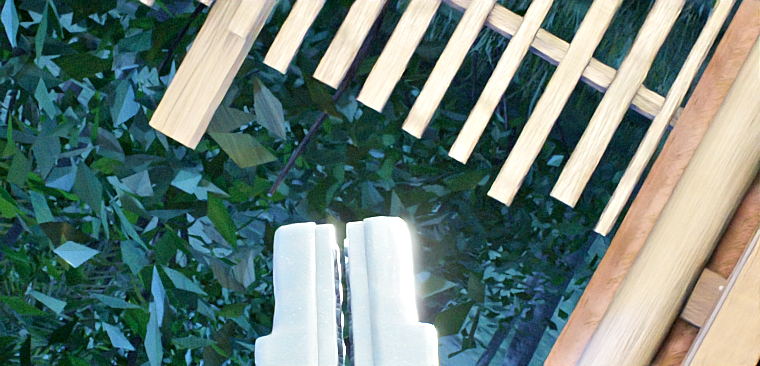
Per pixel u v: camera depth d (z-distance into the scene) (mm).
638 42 2060
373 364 242
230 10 2239
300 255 268
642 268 1878
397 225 275
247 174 4661
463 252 8863
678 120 1954
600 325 1900
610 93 2061
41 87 4003
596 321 1962
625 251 1962
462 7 2147
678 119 1954
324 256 268
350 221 6025
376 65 2139
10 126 4301
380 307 253
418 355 243
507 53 2098
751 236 1768
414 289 4008
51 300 4027
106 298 3957
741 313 1284
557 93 2077
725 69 1960
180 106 2240
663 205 1959
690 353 1767
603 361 1866
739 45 1959
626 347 1862
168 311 3929
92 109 5636
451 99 10810
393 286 259
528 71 6883
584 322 1964
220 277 3988
